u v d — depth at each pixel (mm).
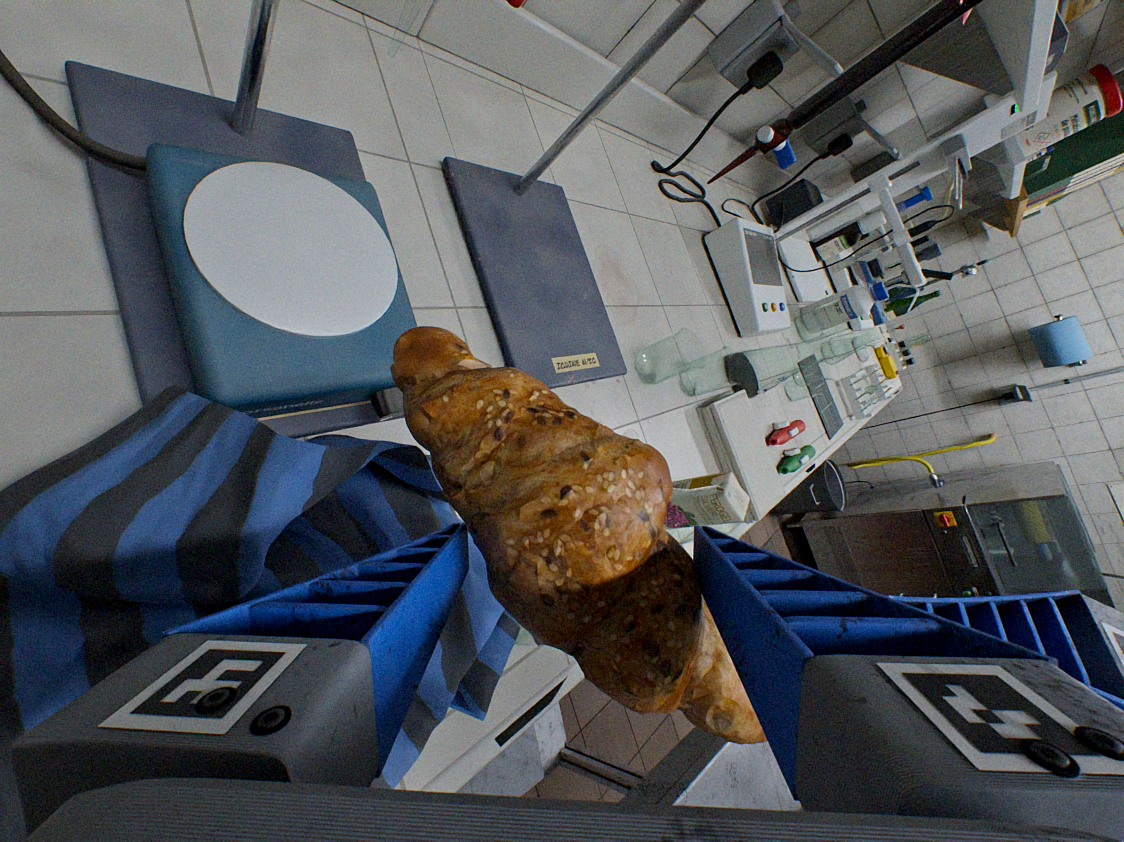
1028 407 2278
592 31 554
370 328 276
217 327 223
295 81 365
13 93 246
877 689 63
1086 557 2120
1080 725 56
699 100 747
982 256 2305
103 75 265
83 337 237
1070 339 2010
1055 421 2219
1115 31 953
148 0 307
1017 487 2022
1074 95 981
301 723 59
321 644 74
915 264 1732
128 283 245
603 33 562
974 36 730
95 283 246
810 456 793
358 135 390
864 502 2508
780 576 102
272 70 354
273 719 58
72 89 254
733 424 623
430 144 443
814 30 672
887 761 52
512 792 954
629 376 548
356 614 87
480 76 528
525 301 446
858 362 1317
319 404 271
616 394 521
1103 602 2138
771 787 513
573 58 562
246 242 239
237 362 224
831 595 91
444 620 118
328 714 63
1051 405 2219
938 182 1601
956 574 2088
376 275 284
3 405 211
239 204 242
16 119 244
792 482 768
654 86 681
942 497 2202
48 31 264
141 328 243
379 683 79
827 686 65
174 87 289
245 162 255
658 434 553
